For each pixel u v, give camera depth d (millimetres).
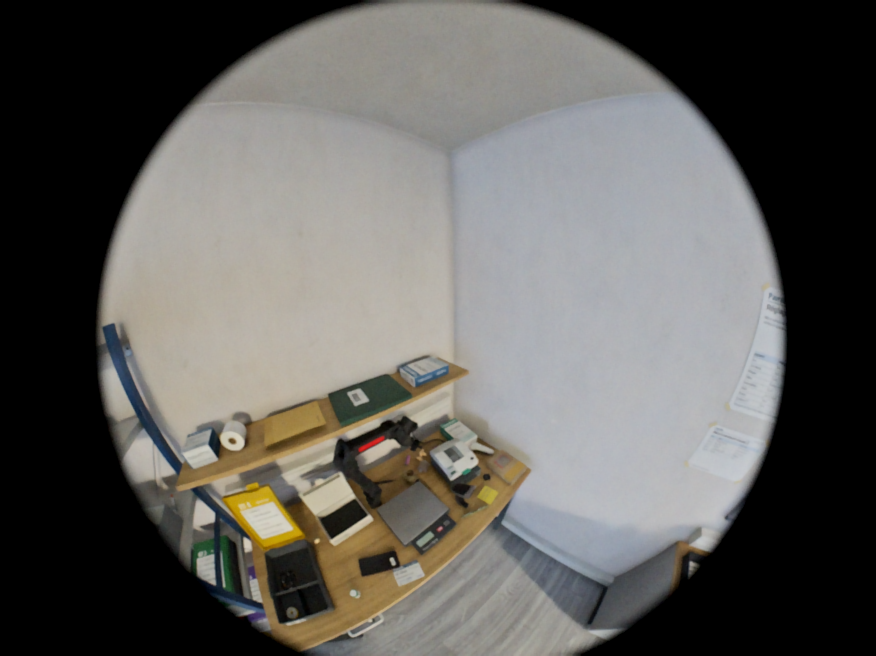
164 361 289
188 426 353
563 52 166
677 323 386
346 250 689
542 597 579
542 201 637
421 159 771
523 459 999
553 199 602
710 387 302
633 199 393
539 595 598
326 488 634
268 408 588
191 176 221
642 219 395
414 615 549
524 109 468
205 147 209
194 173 224
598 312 600
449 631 447
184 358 346
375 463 1013
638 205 388
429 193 861
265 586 239
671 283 379
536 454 925
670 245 350
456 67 300
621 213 441
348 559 457
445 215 963
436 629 461
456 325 1183
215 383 435
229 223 375
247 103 223
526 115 502
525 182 656
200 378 393
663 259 381
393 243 816
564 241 628
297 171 466
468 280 1035
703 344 320
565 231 613
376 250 773
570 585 599
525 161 618
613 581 464
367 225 715
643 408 505
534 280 767
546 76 278
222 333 440
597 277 573
